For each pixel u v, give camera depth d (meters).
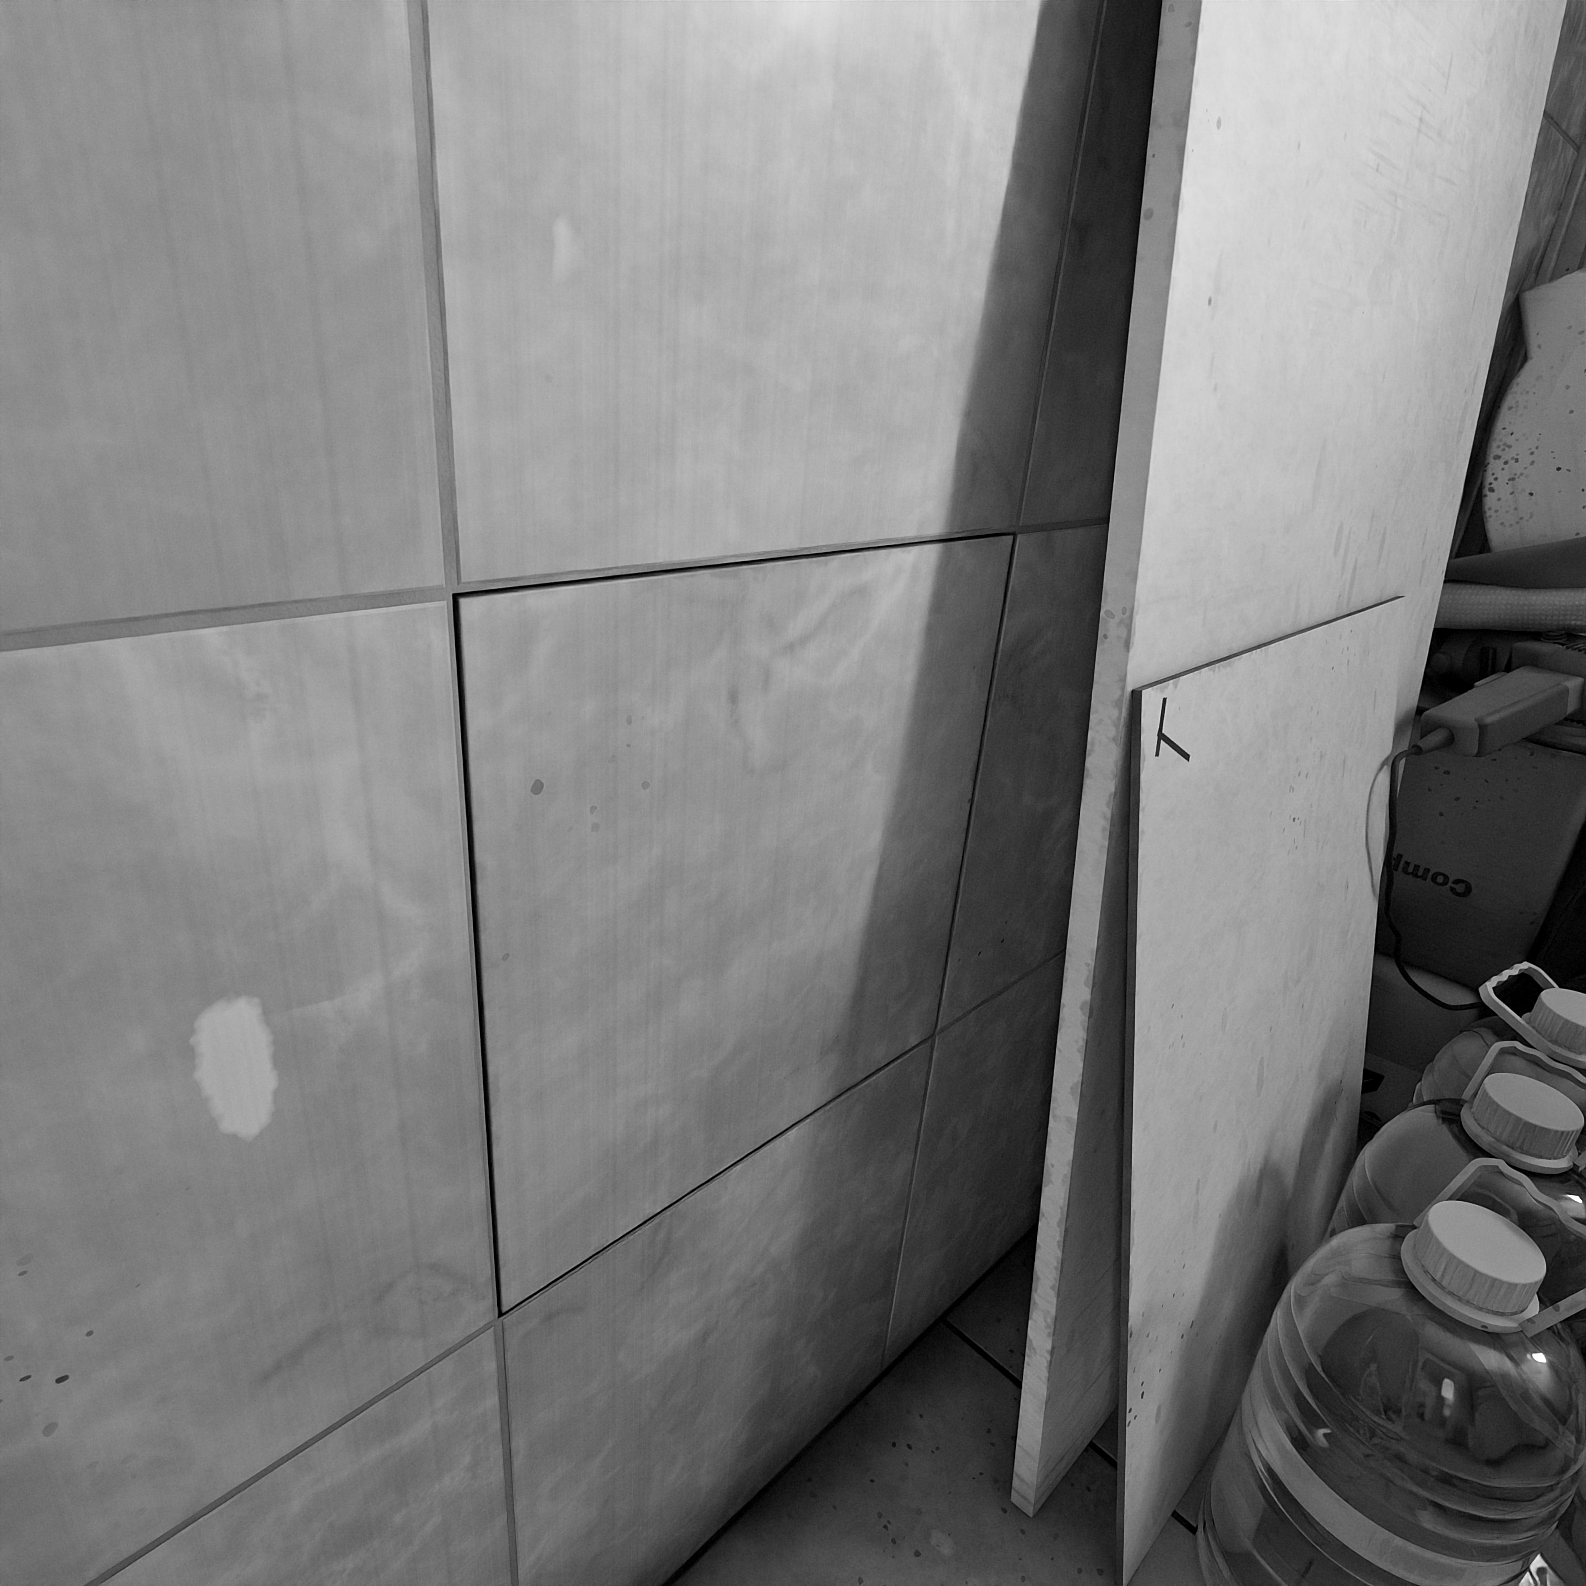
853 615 0.457
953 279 0.429
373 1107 0.359
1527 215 0.979
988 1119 0.775
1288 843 0.688
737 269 0.350
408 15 0.254
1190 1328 0.684
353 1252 0.375
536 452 0.319
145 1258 0.316
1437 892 1.012
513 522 0.321
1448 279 0.712
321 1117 0.345
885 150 0.379
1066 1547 0.686
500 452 0.310
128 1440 0.334
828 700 0.465
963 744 0.563
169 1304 0.328
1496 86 0.688
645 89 0.304
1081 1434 0.735
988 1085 0.752
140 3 0.217
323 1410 0.391
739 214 0.343
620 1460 0.559
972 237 0.429
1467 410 0.826
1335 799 0.748
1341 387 0.614
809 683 0.451
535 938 0.387
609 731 0.378
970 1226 0.825
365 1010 0.343
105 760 0.261
